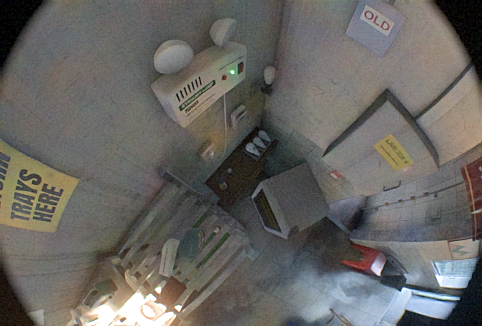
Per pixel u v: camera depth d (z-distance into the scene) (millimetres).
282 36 492
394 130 358
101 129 223
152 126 354
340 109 603
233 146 1033
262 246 1691
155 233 801
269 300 1423
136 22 135
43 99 73
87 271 329
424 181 805
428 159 264
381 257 1046
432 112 196
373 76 354
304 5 303
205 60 284
